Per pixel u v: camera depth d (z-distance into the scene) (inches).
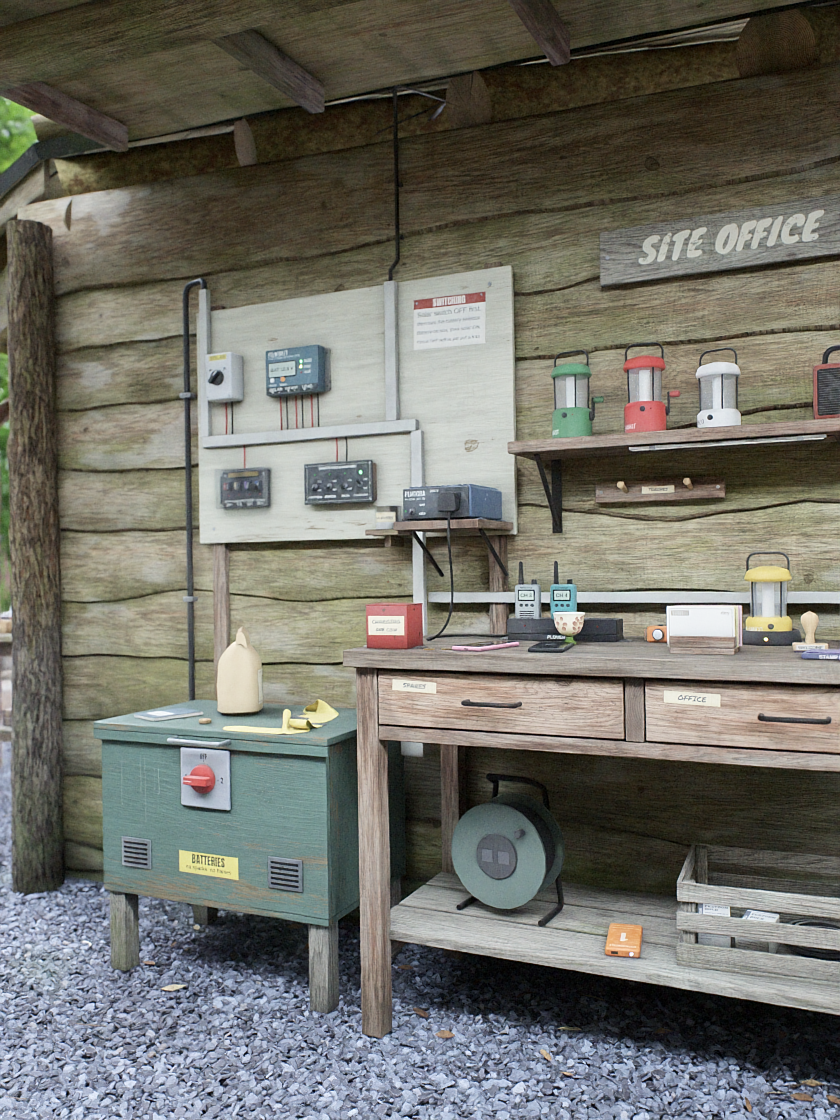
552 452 87.26
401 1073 74.55
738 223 85.48
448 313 96.95
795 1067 74.38
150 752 91.93
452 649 79.20
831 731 65.09
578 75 106.47
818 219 82.70
